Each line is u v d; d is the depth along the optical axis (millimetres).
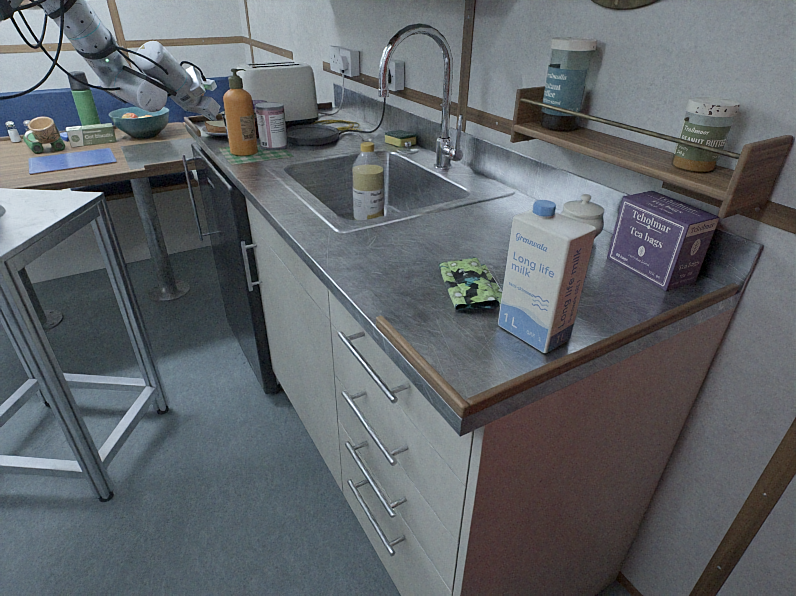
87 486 1582
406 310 807
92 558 1387
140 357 1703
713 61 818
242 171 1377
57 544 1420
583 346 733
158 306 2449
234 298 1903
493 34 1223
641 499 1130
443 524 846
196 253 2923
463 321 783
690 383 946
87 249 2676
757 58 764
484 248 997
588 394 750
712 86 829
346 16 1827
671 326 787
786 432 869
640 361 789
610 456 912
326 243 1008
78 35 1391
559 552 1015
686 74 860
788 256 798
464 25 1297
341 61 1817
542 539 933
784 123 756
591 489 941
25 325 1181
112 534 1447
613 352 728
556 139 987
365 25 1728
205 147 1604
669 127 909
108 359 2107
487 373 680
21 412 1847
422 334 753
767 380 876
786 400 858
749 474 950
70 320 2342
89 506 1523
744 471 957
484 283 843
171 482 1598
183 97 1627
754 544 979
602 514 1041
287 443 1737
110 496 1539
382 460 1027
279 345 1610
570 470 849
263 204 1178
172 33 2775
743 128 806
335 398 1209
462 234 1051
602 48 982
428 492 861
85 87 2193
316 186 1488
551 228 643
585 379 723
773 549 948
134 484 1591
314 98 1814
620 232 923
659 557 1201
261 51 2740
